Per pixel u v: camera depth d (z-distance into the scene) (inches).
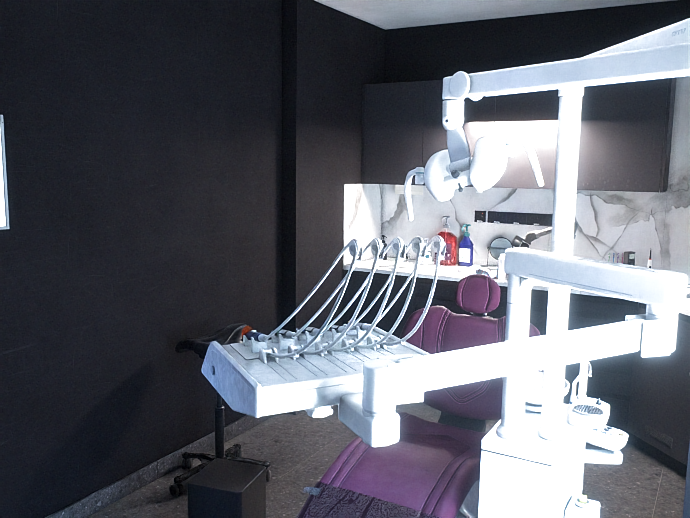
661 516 127.89
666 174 163.16
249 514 114.46
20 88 106.52
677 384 142.90
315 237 179.10
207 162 146.17
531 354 58.80
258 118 160.62
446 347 116.98
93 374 123.79
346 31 184.43
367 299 191.24
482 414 111.91
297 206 170.33
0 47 103.08
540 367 59.28
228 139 151.65
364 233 202.71
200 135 143.54
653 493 136.92
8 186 106.10
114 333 127.34
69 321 118.23
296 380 57.87
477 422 114.11
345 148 189.20
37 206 110.87
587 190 179.41
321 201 180.27
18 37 105.52
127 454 132.74
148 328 134.91
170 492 132.99
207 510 113.19
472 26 190.56
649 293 63.19
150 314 135.07
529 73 65.62
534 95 170.28
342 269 193.39
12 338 108.86
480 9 176.47
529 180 173.36
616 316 158.50
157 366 137.98
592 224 179.75
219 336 136.02
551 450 78.50
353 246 49.82
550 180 170.65
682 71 53.35
